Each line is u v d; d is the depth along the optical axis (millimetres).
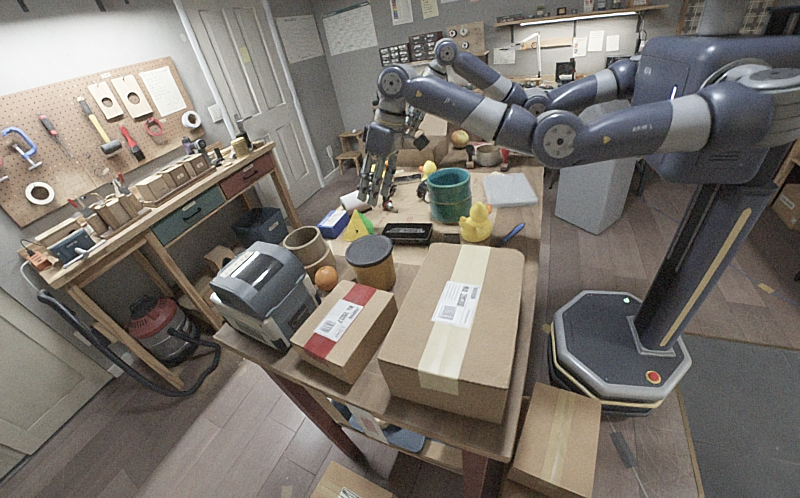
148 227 1274
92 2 1266
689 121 362
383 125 556
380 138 561
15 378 1184
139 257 1638
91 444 1260
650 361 890
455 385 323
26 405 1222
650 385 830
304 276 530
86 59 1300
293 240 671
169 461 1155
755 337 1057
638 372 873
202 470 1111
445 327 372
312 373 471
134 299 1697
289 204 2136
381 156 586
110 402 1465
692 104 360
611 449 910
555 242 1870
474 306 388
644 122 389
